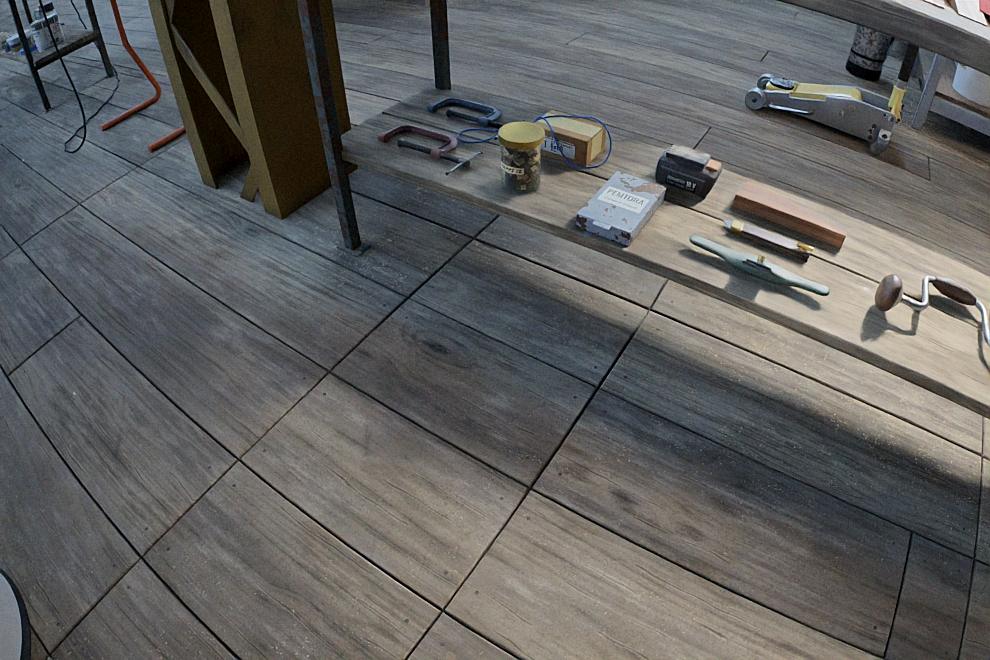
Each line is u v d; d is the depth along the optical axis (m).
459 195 1.082
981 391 0.720
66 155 1.858
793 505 0.896
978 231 1.488
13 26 4.280
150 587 0.781
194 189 1.610
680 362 1.127
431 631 0.767
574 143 1.109
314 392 1.076
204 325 1.202
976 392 0.719
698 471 0.952
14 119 2.238
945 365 0.760
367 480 0.945
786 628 0.747
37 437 0.969
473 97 1.376
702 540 0.862
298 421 1.028
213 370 1.111
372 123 1.283
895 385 1.071
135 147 1.847
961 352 0.778
